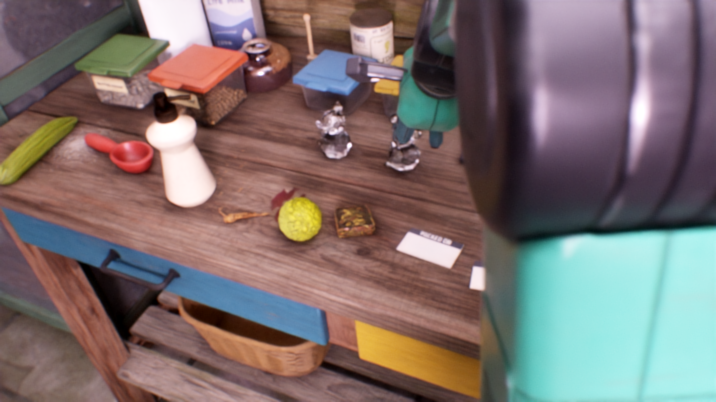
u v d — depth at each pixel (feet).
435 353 2.477
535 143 0.453
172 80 3.272
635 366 0.603
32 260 3.837
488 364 0.804
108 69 3.445
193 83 3.221
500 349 0.707
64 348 5.813
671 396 0.622
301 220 2.523
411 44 3.991
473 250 2.514
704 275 0.550
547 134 0.448
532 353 0.615
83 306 4.154
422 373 2.617
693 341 0.587
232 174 3.059
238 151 3.210
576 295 0.563
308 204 2.562
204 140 3.319
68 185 3.110
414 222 2.674
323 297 2.417
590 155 0.457
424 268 2.461
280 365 4.333
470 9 0.554
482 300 0.810
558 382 0.616
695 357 0.597
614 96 0.437
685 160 0.460
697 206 0.500
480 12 0.511
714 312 0.570
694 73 0.435
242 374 4.508
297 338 4.676
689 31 0.426
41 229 3.363
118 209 2.924
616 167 0.464
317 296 2.432
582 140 0.450
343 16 4.051
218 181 3.025
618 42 0.429
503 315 0.686
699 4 0.426
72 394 5.412
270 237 2.681
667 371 0.606
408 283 2.408
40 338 5.933
